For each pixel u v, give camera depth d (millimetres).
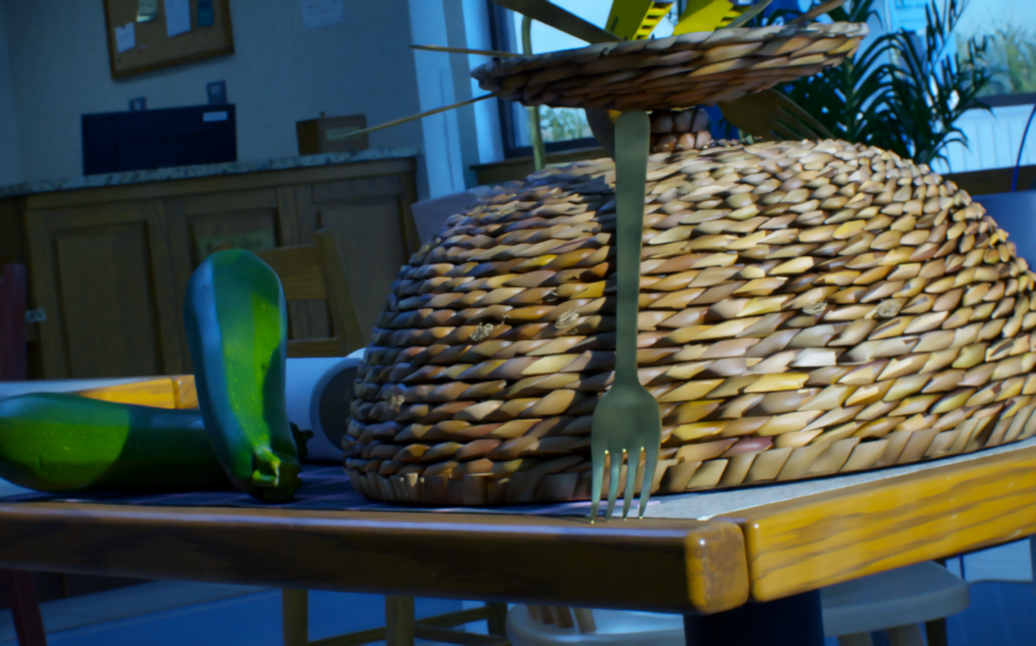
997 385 1104
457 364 1117
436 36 7787
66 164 9422
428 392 1124
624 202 1106
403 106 7806
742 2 1807
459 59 10402
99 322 7158
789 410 1064
